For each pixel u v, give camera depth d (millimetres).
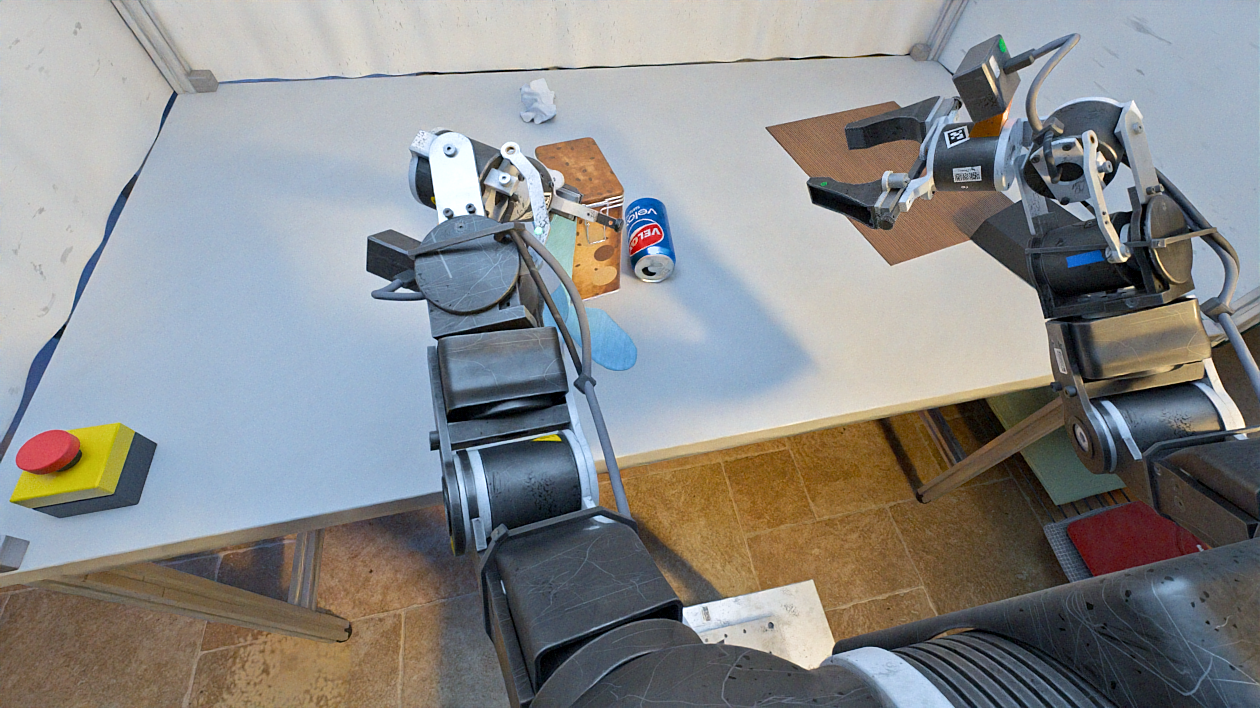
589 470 307
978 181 421
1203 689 115
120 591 600
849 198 455
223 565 1201
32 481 473
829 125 1005
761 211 849
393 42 942
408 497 546
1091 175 345
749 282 758
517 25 970
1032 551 1373
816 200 509
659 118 976
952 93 1119
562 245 566
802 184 898
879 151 969
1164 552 1208
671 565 1280
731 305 730
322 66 951
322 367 623
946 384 683
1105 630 131
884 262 804
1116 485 1334
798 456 1473
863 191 450
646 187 860
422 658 1130
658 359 669
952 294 777
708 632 777
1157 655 122
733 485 1409
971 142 413
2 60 608
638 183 864
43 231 628
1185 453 306
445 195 323
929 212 879
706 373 662
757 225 829
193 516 517
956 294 778
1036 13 966
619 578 201
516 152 343
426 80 986
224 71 920
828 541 1344
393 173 829
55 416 563
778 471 1442
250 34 887
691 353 678
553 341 321
